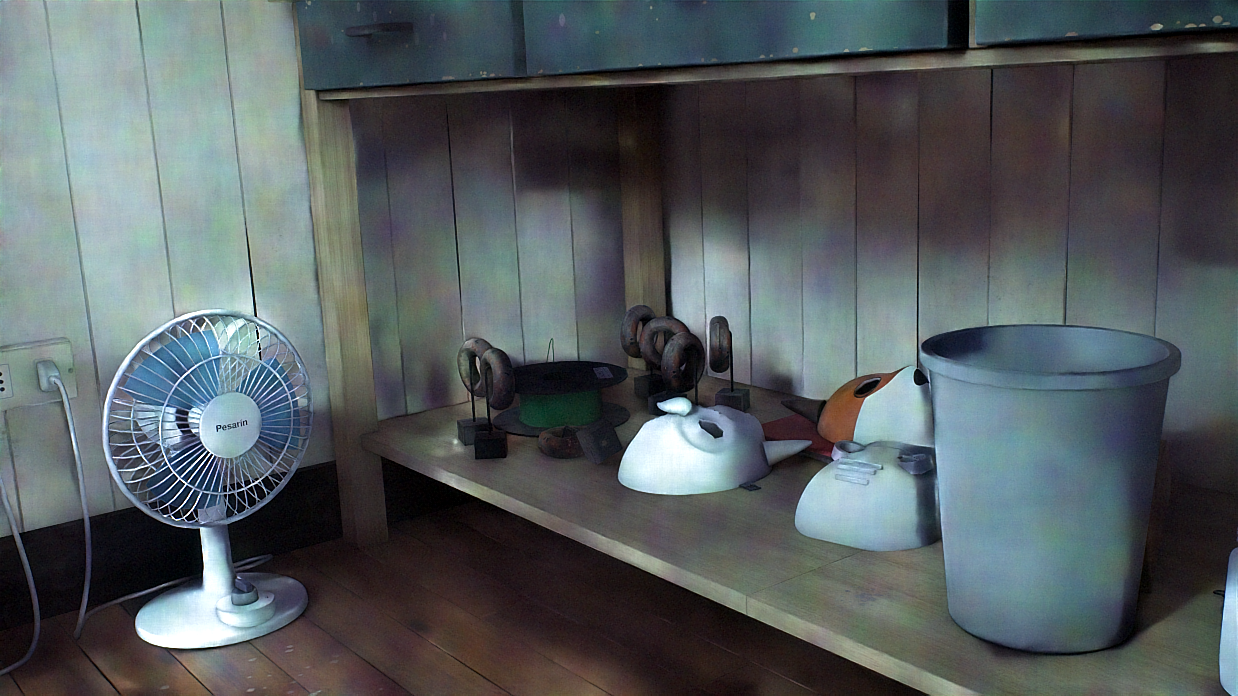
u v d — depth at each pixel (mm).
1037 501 965
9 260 1525
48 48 1520
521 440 1694
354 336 1734
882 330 1747
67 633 1550
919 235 1668
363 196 1806
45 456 1583
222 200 1678
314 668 1418
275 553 1778
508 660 1415
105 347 1610
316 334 1790
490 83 1318
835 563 1213
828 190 1784
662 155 2063
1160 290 1412
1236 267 1340
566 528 1371
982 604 1020
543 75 1239
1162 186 1391
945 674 978
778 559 1229
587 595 1588
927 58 870
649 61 1071
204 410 1443
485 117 1914
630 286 2072
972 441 986
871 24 875
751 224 1922
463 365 1708
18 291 1536
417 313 1888
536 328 2029
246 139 1688
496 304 1974
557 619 1519
